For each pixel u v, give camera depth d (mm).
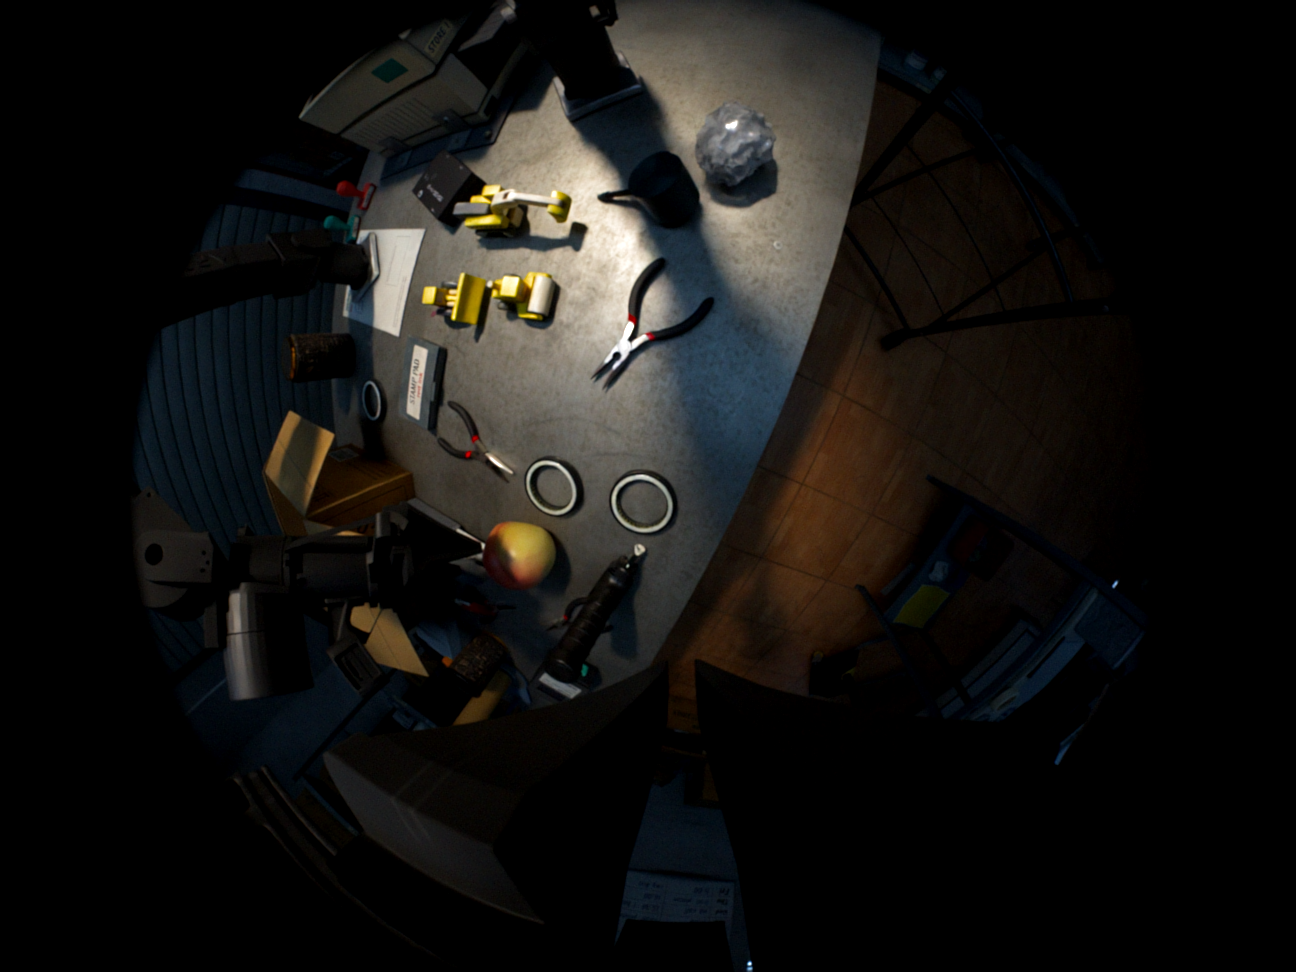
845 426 932
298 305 560
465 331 245
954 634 1150
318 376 243
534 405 263
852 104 80
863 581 1154
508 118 134
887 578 1120
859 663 1366
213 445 365
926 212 497
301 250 114
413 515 171
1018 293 463
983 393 703
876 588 1153
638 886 727
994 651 988
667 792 1338
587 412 256
